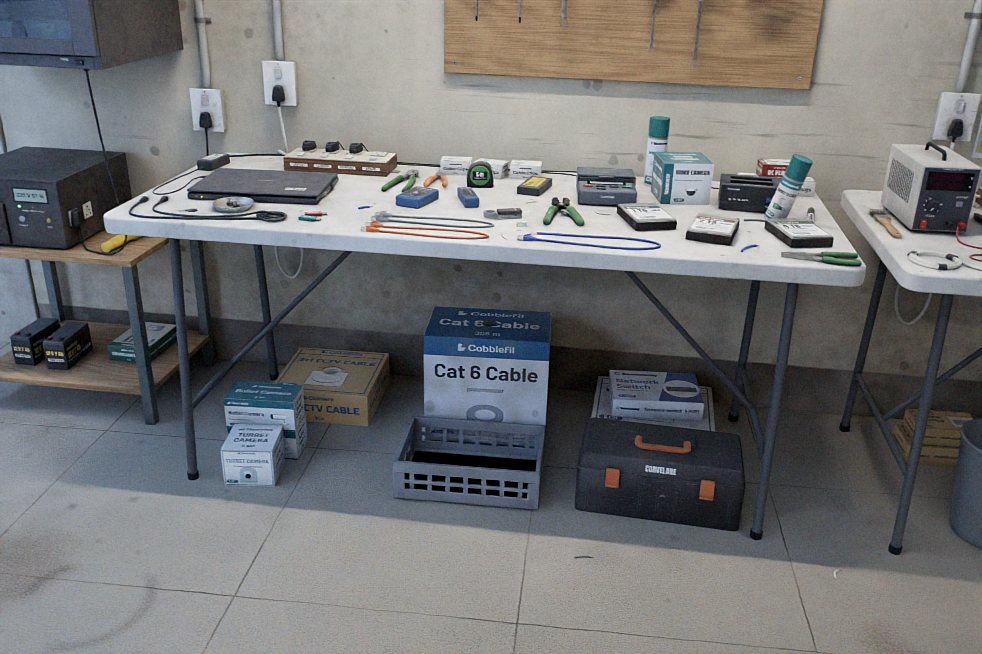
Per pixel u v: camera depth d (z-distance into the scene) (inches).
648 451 90.28
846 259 75.65
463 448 100.84
